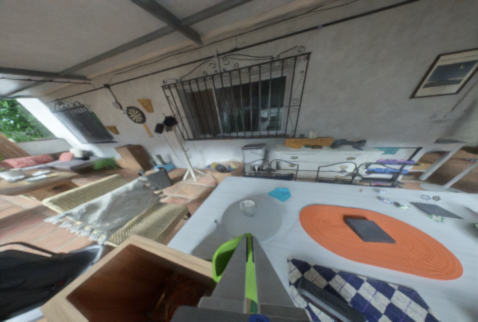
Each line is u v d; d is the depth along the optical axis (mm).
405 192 689
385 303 298
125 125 2719
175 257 214
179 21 1104
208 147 2444
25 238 1300
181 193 1928
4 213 1776
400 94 1278
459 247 404
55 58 1461
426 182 1709
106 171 3306
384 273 355
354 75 1286
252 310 304
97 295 216
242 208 502
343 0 1036
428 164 1673
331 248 424
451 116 1267
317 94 1466
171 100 2041
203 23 1204
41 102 3051
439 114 1278
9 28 948
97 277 207
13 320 577
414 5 964
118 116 2609
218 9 1005
